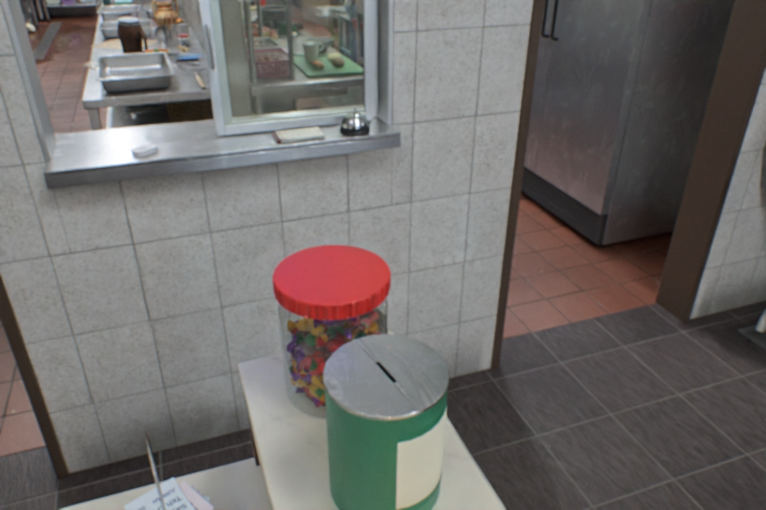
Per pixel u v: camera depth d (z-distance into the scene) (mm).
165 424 1980
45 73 6591
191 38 3804
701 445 2053
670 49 2763
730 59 2236
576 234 3379
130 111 3357
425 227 1977
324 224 1844
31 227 1559
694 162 2461
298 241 1840
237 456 2003
